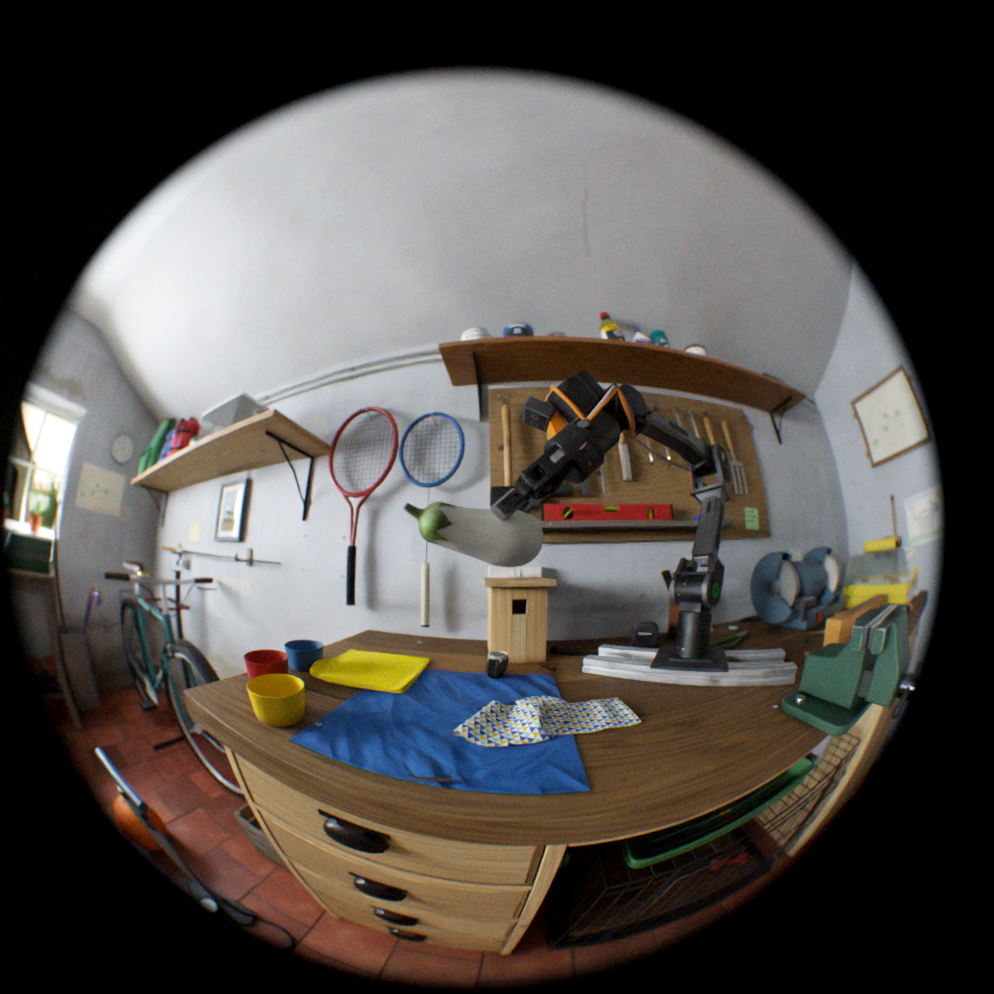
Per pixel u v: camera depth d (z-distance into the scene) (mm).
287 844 175
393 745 237
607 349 643
